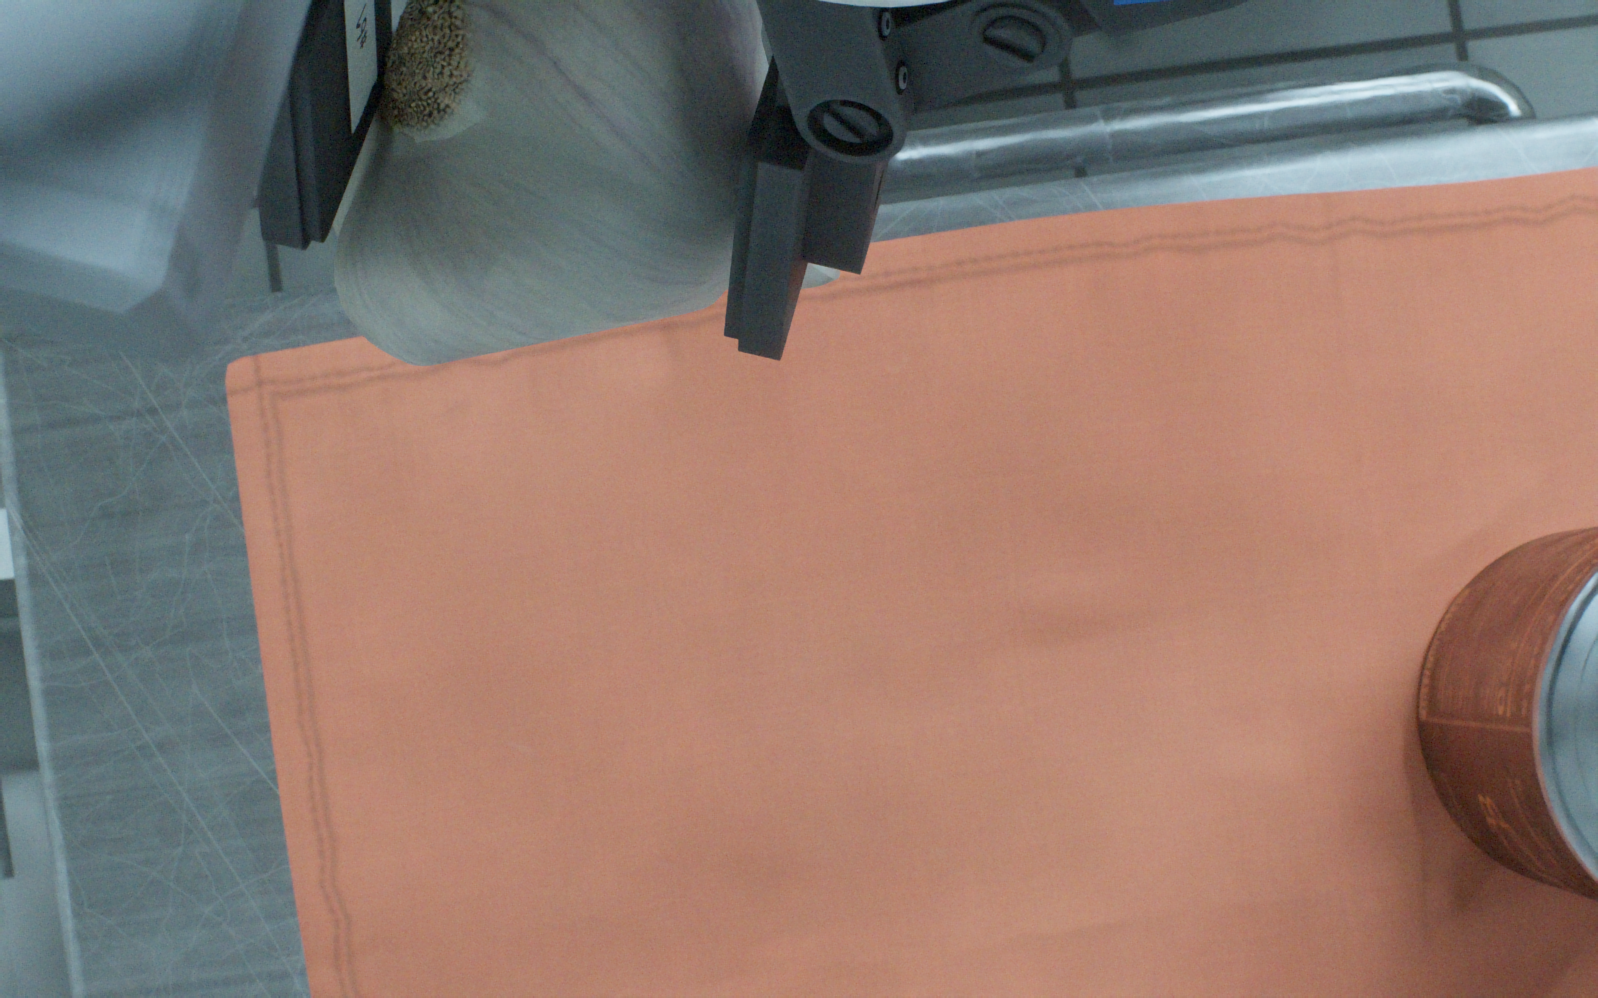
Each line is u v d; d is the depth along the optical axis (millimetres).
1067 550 666
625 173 377
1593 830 550
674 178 379
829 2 326
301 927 663
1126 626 665
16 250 148
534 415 668
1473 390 667
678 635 666
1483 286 669
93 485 669
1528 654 566
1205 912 661
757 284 367
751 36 382
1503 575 632
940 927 662
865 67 334
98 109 149
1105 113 807
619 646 666
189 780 666
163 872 665
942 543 666
